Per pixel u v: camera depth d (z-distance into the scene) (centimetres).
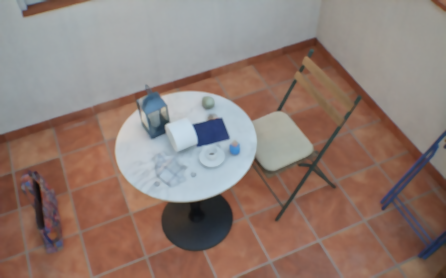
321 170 289.5
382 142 303.3
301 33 354.8
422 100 270.3
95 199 278.8
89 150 303.8
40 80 287.3
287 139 239.8
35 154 302.5
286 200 275.9
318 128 312.3
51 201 261.3
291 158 232.3
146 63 312.9
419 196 275.6
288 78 345.2
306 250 254.4
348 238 258.5
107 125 318.1
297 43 359.9
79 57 287.3
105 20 276.3
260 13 323.2
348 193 278.0
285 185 282.8
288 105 326.9
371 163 292.2
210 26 313.0
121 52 297.9
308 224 265.0
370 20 291.5
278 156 232.9
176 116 223.0
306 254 252.8
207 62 335.7
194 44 318.5
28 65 276.2
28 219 270.4
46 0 256.9
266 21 330.9
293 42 358.2
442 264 247.2
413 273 244.3
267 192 279.8
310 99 330.4
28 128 309.5
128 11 278.5
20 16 252.3
